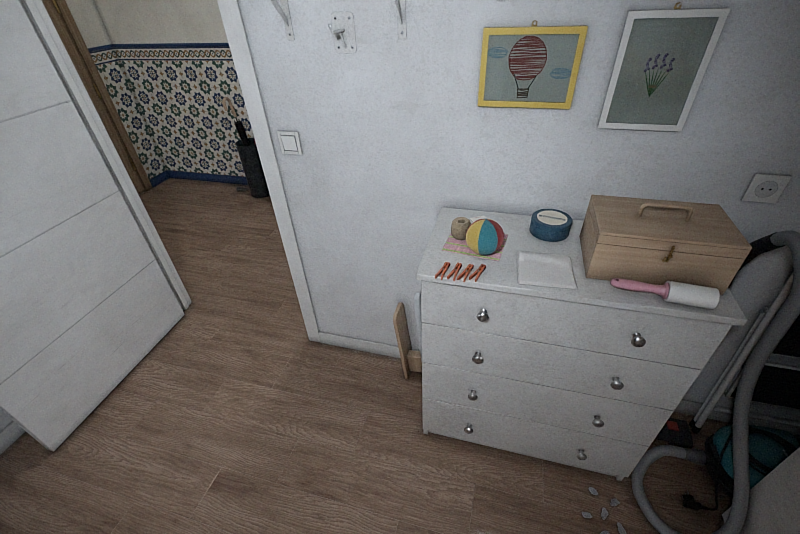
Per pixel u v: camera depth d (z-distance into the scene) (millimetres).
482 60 1082
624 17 954
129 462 1618
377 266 1670
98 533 1412
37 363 1560
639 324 1004
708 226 957
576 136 1146
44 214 1525
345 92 1255
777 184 1072
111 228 1802
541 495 1449
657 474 1490
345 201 1511
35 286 1522
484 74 1102
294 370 1960
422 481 1507
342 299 1858
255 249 2856
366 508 1439
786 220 1127
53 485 1556
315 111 1322
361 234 1588
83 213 1670
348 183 1458
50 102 1502
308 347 2078
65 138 1568
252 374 1952
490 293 1077
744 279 1266
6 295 1432
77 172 1628
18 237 1449
